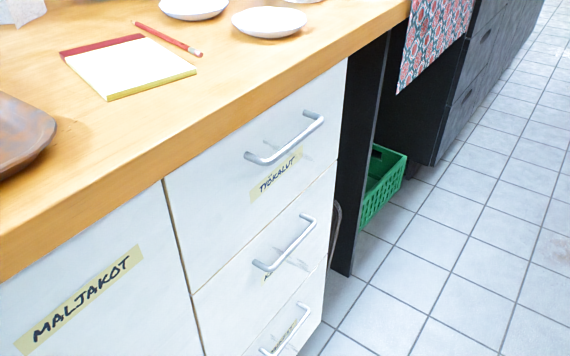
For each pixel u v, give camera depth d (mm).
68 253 341
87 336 396
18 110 372
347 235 1221
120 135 372
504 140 1952
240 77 466
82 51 503
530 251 1417
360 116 971
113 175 336
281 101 522
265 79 463
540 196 1639
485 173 1755
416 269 1356
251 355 770
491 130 2021
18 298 318
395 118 1599
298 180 651
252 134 497
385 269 1356
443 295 1278
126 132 376
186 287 504
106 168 334
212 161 453
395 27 1414
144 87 438
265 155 540
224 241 537
